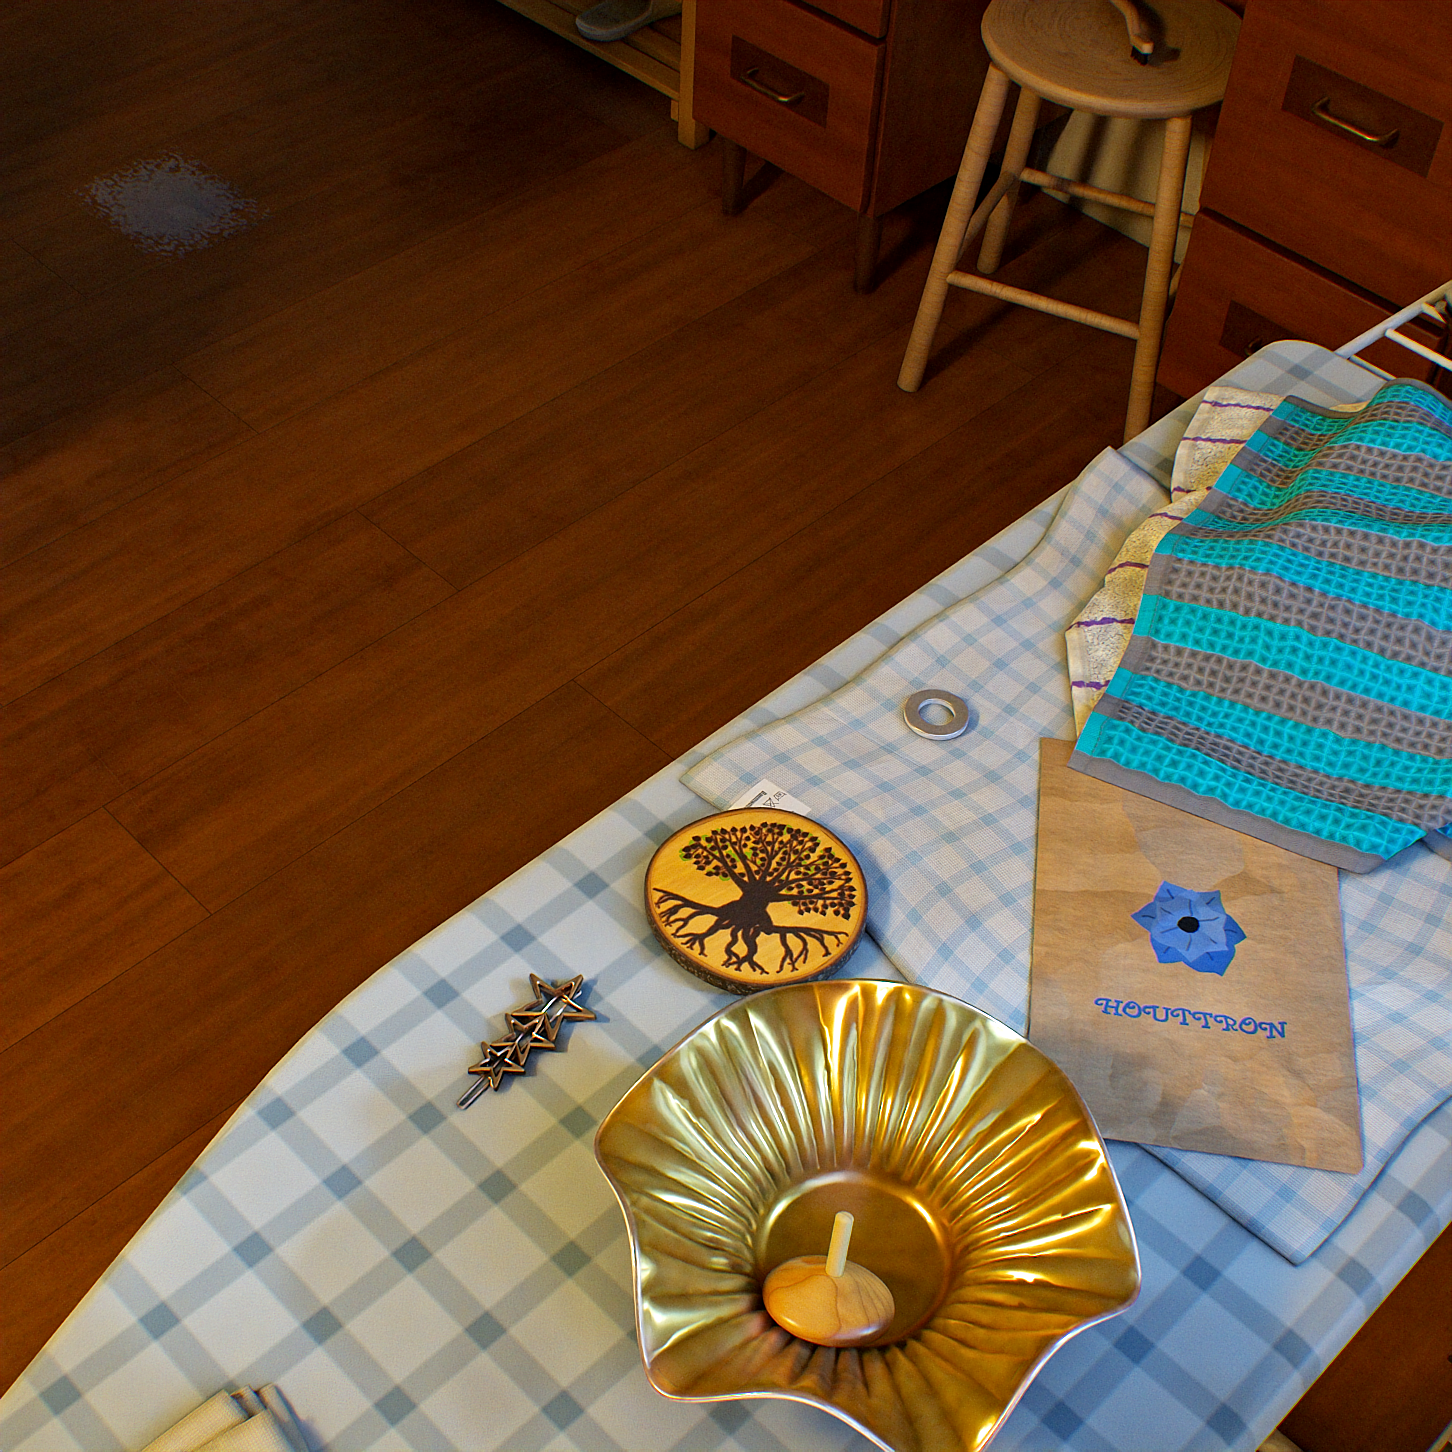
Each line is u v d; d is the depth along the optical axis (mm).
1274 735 927
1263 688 934
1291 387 1125
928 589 1003
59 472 2392
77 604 2241
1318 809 894
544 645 2222
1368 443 1005
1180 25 2299
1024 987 836
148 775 2074
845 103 2463
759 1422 707
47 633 2208
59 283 2651
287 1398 707
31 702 2137
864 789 908
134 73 3022
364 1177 767
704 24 2573
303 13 3162
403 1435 699
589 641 2229
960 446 2483
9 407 2472
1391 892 878
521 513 2369
